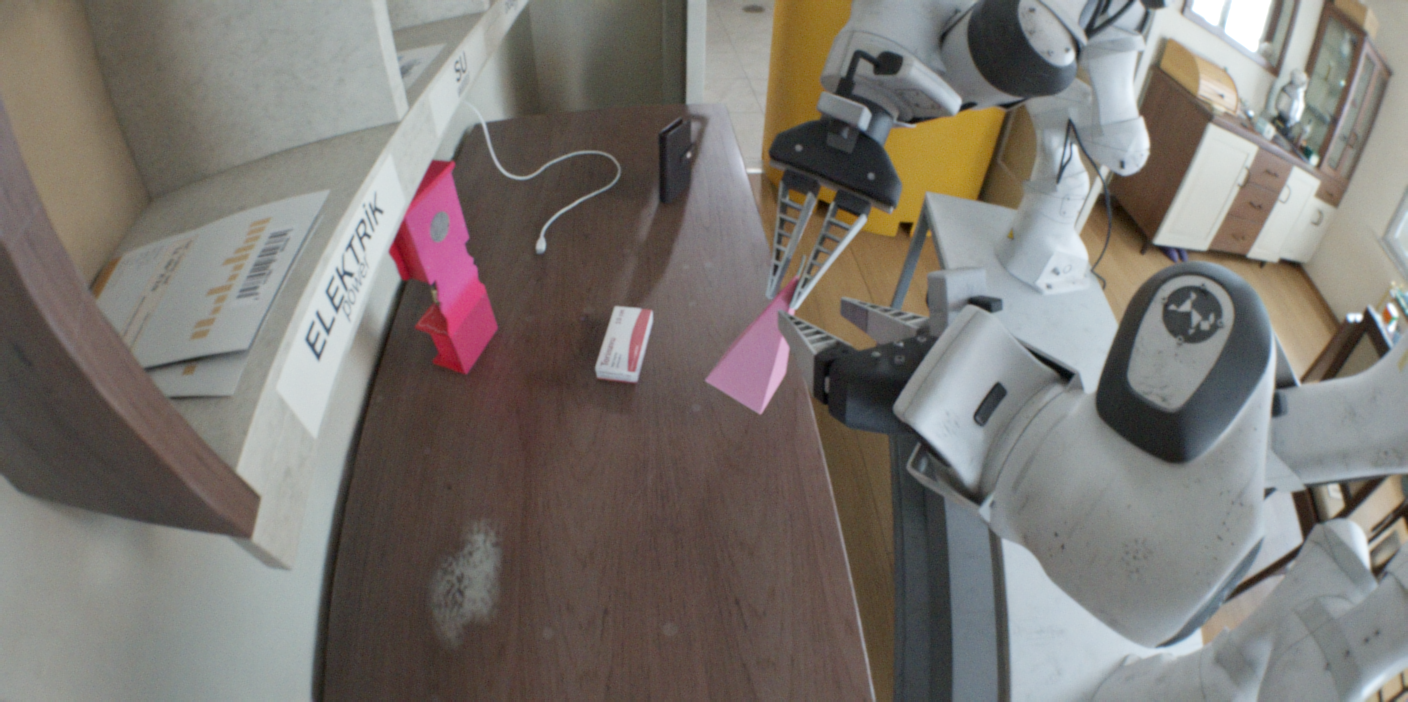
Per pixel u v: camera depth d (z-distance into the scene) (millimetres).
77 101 139
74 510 162
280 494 152
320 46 215
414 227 482
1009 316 898
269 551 140
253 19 187
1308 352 1821
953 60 417
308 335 180
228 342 155
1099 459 203
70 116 137
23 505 114
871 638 1159
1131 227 2290
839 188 467
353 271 218
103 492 108
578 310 709
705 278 750
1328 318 2062
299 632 407
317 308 187
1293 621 228
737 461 582
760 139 2473
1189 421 168
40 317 52
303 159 246
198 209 225
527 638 458
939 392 239
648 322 671
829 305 1807
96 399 74
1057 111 739
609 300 721
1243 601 1078
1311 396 184
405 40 368
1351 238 1733
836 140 439
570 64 1769
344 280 209
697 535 530
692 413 618
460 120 1010
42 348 57
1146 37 1080
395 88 251
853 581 1249
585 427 602
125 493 108
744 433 603
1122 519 182
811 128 453
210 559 303
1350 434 148
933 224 1072
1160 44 1643
